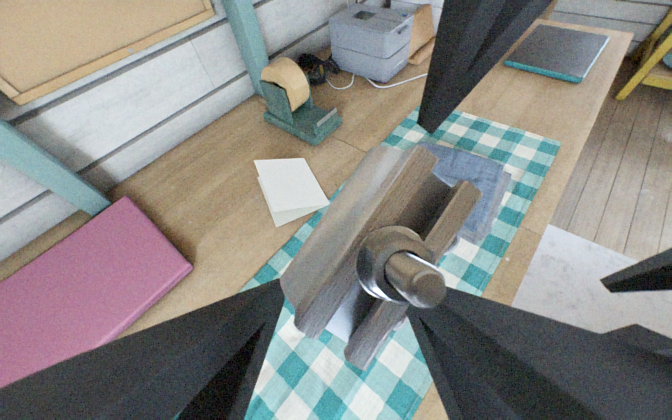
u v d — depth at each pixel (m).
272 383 0.329
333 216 0.081
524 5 0.070
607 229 1.329
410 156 0.066
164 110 0.578
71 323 0.388
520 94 0.612
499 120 0.568
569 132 0.528
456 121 0.578
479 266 0.389
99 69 0.453
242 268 0.427
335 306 0.064
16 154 0.394
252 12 0.561
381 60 0.646
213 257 0.444
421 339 0.076
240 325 0.064
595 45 0.676
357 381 0.321
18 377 0.352
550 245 0.546
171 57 0.539
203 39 0.569
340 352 0.342
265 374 0.336
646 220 1.336
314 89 0.713
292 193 0.473
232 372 0.066
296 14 0.715
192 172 0.571
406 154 0.070
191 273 0.431
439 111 0.080
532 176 0.473
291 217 0.474
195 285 0.418
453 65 0.069
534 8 0.072
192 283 0.421
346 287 0.064
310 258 0.078
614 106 1.839
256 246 0.448
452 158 0.494
